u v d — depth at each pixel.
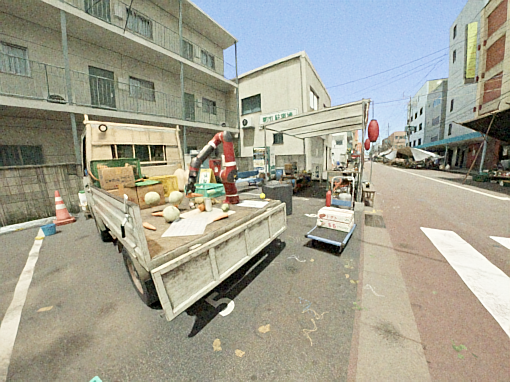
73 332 0.864
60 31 3.904
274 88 8.633
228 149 1.517
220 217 1.308
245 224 1.285
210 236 1.078
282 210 1.842
